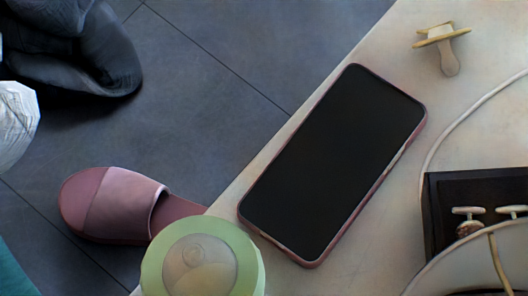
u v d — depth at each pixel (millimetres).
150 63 1628
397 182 891
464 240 467
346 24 1629
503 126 902
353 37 1621
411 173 893
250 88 1602
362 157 890
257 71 1611
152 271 768
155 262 770
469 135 901
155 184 1478
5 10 1578
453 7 945
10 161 1150
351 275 865
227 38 1634
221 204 894
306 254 863
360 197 877
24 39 1550
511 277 585
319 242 866
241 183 900
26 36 1551
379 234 876
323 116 905
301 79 1601
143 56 1633
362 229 878
